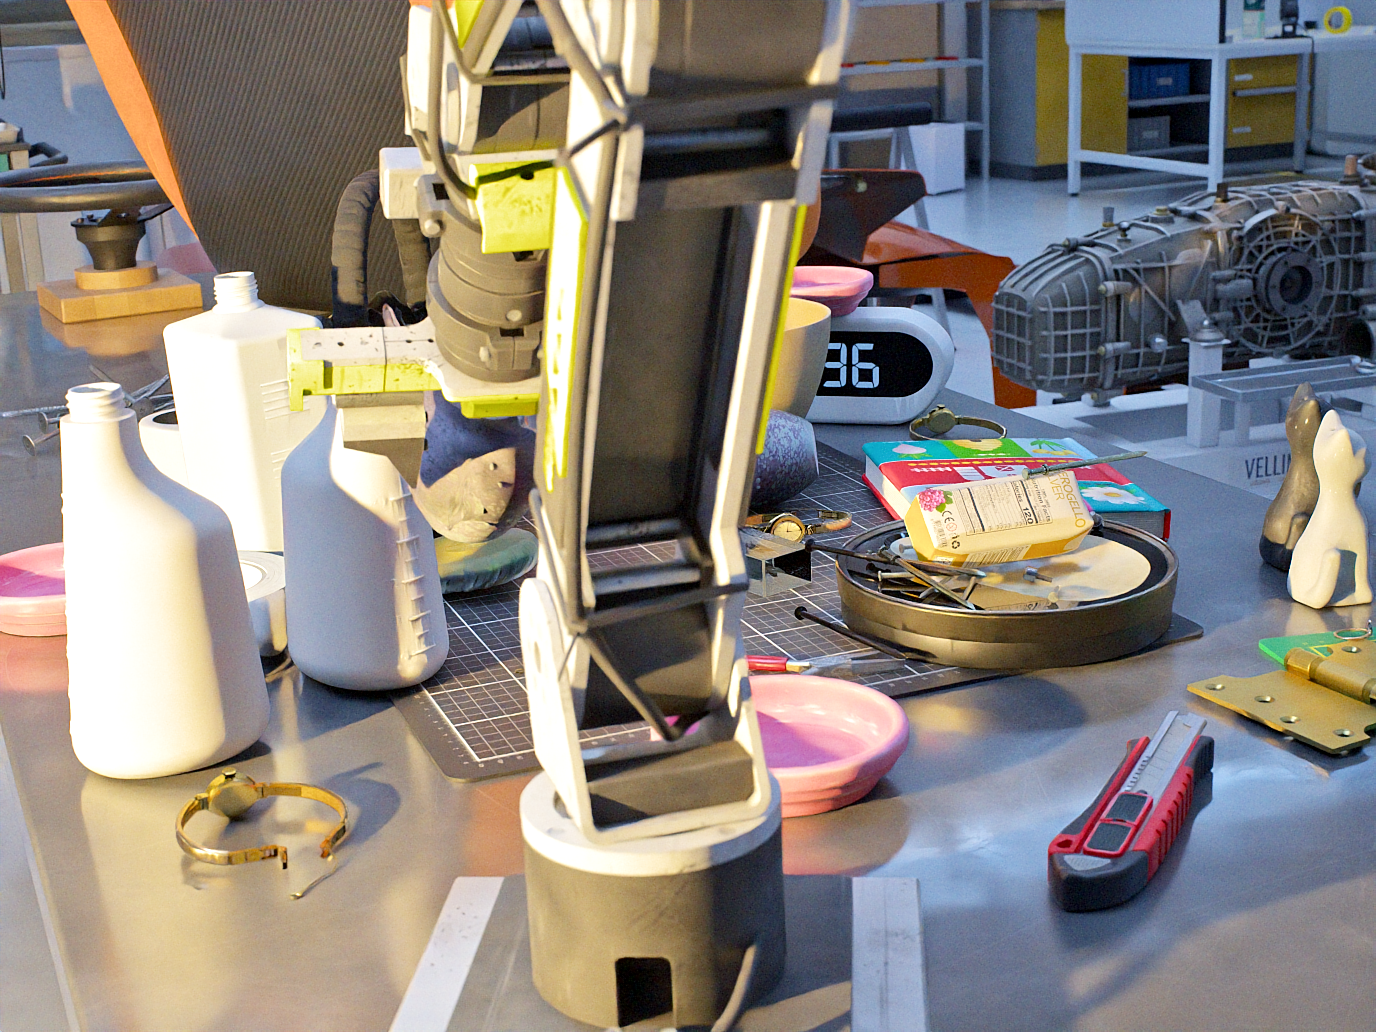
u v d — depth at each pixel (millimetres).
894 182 3694
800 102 505
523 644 702
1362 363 3311
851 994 674
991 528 1100
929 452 1374
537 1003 678
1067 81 9585
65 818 910
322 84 1671
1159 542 1135
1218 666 1037
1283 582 1167
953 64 9525
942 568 1079
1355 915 766
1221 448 3341
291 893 823
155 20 1727
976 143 10108
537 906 671
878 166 10008
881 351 1581
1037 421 1590
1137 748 893
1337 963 731
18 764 976
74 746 950
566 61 701
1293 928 759
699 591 632
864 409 1596
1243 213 3386
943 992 724
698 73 493
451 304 815
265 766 961
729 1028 633
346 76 1650
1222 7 7885
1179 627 1091
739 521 642
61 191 2164
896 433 1571
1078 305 3306
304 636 1043
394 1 1566
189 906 818
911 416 1587
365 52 1620
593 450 642
